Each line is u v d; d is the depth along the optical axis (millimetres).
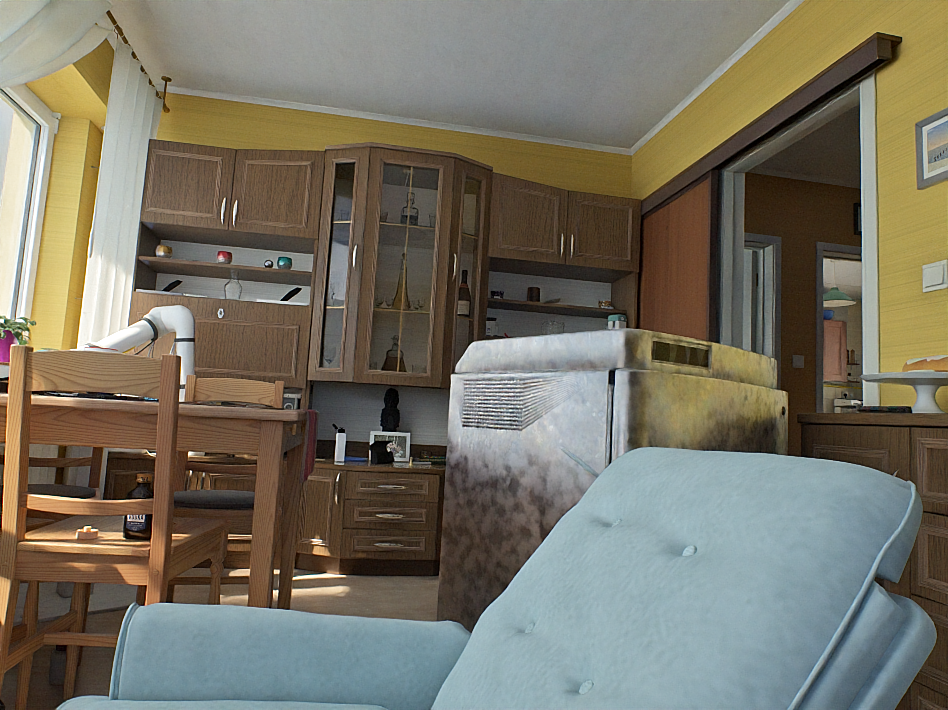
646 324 3555
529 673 714
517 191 3535
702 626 569
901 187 2005
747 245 4282
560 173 3990
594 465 1417
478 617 1644
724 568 600
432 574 3052
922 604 1347
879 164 2099
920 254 1919
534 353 1615
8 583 1274
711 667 536
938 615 1303
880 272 2064
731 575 586
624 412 1377
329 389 3597
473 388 1778
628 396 1377
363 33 2978
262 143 3661
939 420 1329
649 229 3604
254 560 1458
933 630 531
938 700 1291
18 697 1462
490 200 3515
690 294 3108
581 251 3575
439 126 3861
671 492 780
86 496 1884
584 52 3033
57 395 1611
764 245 4259
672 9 2679
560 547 897
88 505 1291
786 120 2523
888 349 2011
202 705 825
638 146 3984
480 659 831
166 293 3162
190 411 1424
